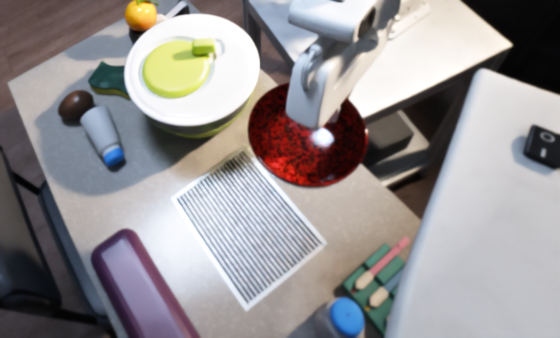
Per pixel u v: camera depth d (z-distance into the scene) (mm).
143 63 807
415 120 1544
